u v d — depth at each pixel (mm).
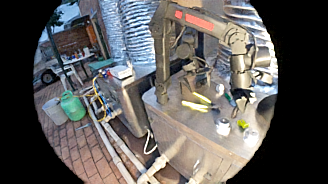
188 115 460
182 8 304
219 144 320
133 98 928
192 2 1320
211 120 411
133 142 1094
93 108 1791
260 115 366
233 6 473
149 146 1024
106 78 1081
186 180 704
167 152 720
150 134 1082
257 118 359
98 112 1536
